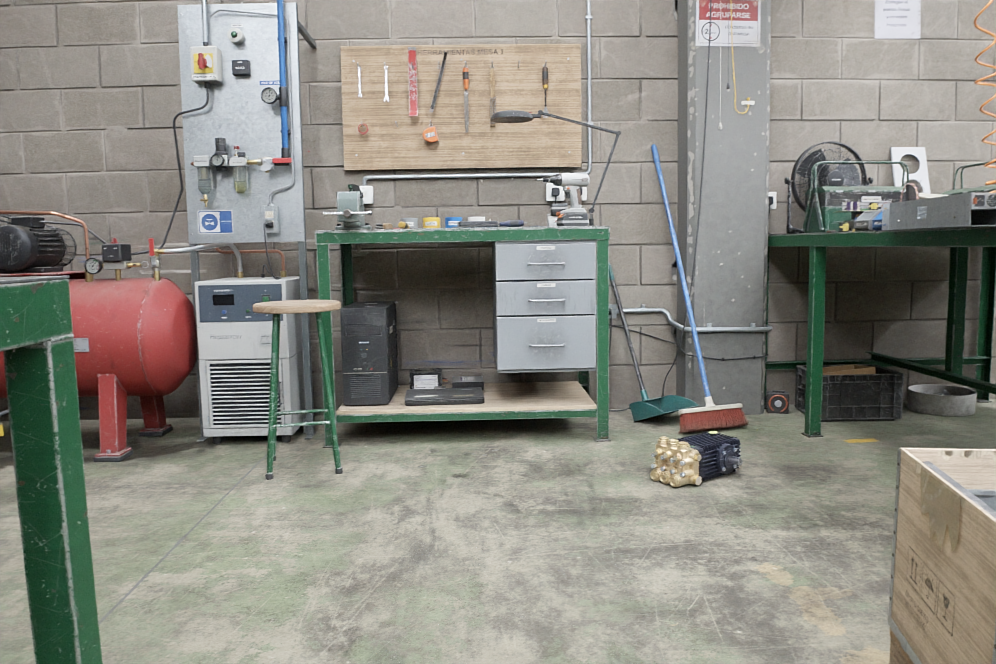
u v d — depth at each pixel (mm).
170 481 2721
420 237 3080
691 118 3492
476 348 3773
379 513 2368
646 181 3711
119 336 2948
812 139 3712
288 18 3156
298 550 2081
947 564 1136
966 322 3840
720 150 3496
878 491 2478
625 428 3416
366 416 3163
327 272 3088
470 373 3786
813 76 3679
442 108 3608
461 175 3656
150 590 1835
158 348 3004
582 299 3127
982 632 1012
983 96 3716
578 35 3622
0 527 2263
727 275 3561
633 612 1697
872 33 3666
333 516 2346
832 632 1583
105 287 3050
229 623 1669
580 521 2271
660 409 3666
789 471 2723
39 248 3052
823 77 3681
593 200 3394
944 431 3237
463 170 3675
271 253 3689
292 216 3247
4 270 3059
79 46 3558
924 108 3712
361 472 2808
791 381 3844
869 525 2182
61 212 3636
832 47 3667
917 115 3715
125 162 3621
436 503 2454
